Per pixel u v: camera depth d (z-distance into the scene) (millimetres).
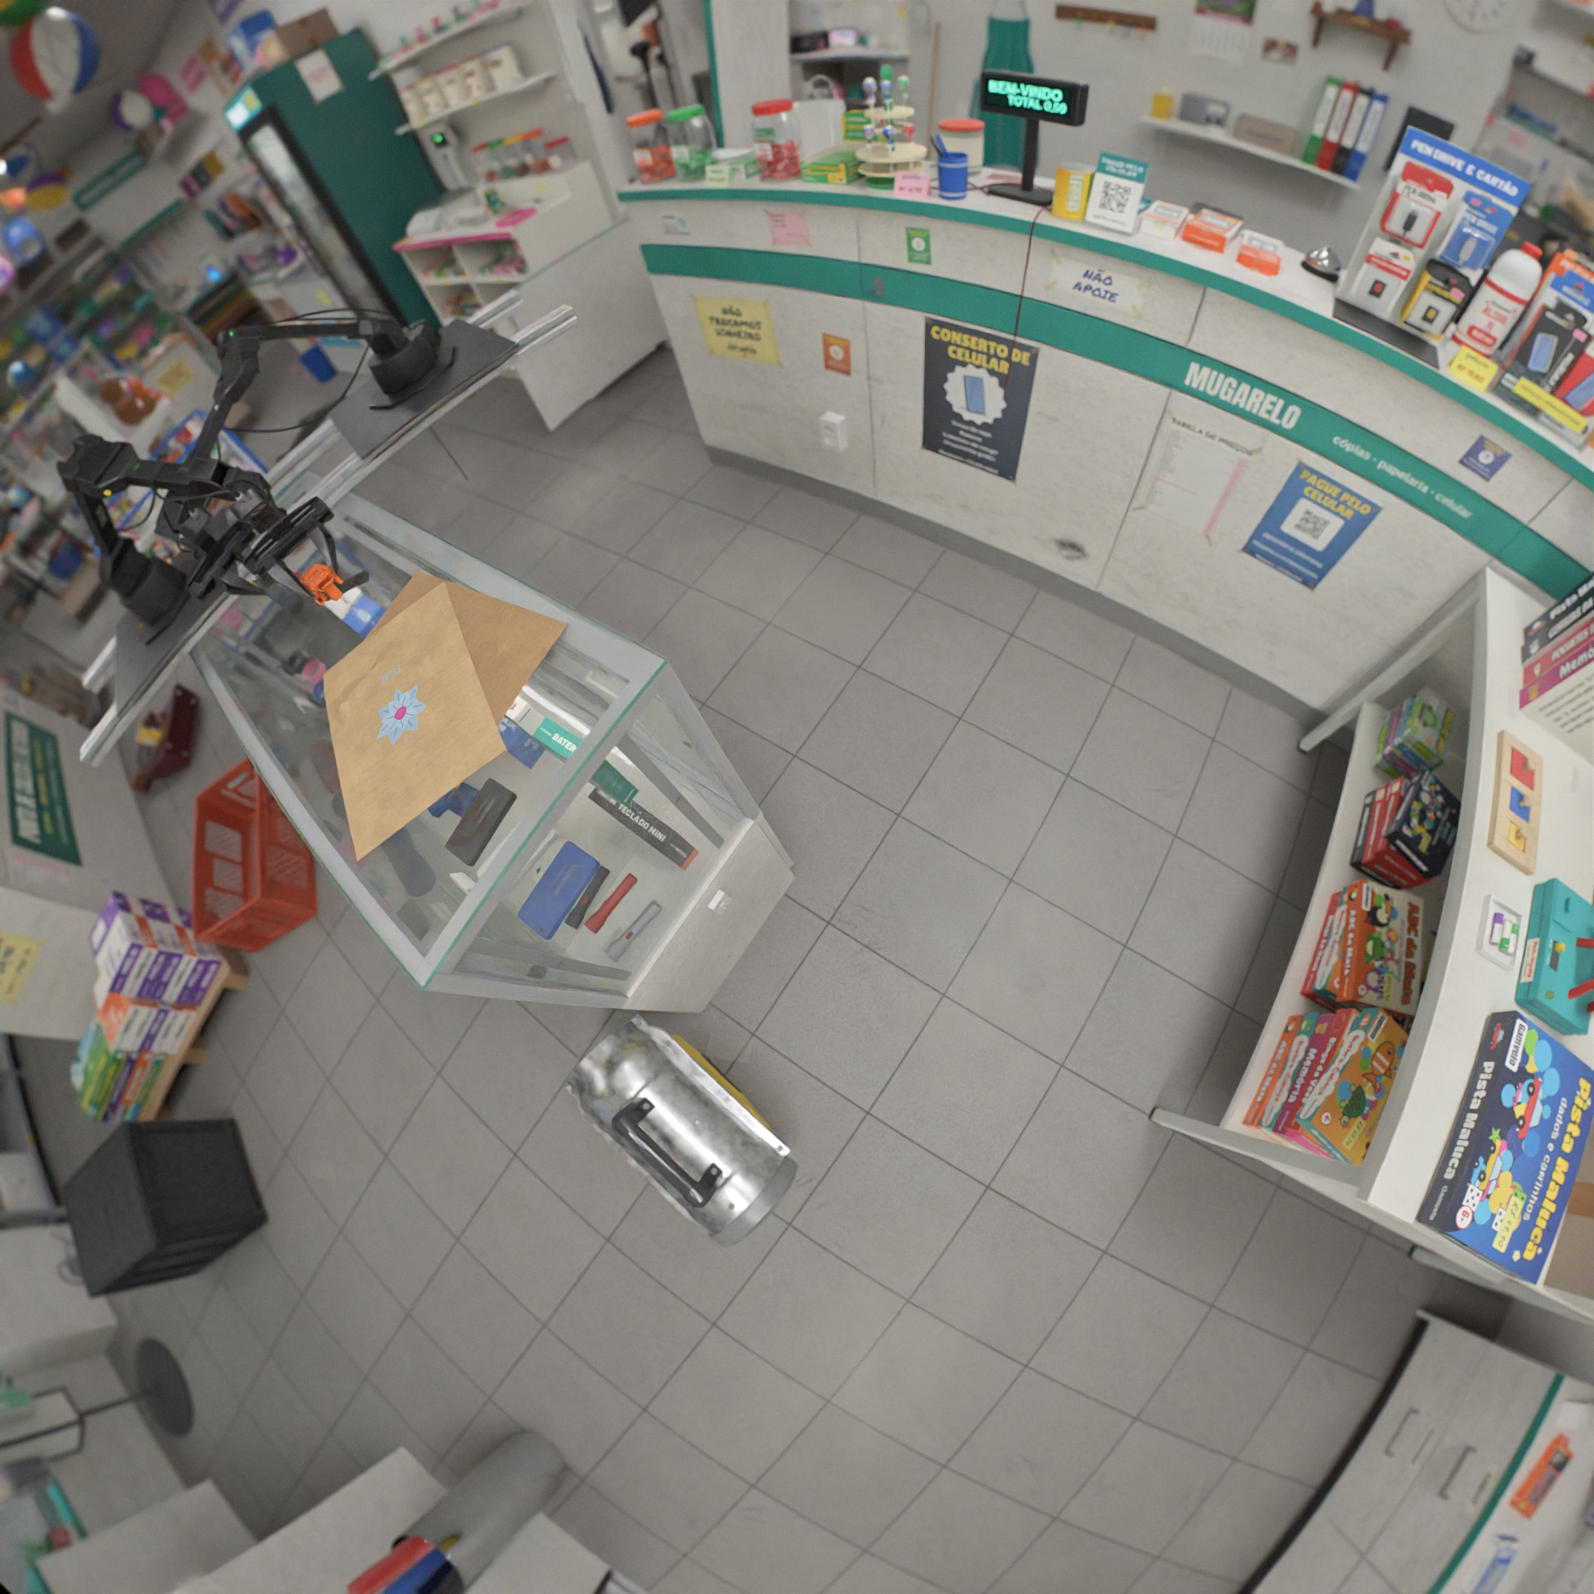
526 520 2257
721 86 1157
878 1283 1174
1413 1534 461
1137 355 1015
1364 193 1350
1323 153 1214
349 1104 1448
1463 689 1062
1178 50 1294
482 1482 829
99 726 758
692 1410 1076
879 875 1548
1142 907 1430
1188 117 1454
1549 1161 418
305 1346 1147
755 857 1236
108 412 2794
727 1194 1013
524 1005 1519
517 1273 1240
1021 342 1145
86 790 1757
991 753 1635
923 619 1824
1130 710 1633
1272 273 763
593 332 2239
